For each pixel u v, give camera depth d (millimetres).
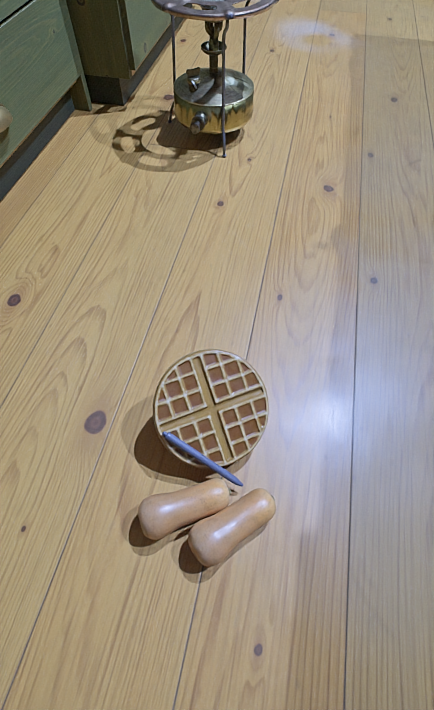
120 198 954
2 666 472
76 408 654
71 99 1153
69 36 1007
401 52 1403
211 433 568
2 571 526
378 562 532
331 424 640
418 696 458
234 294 789
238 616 499
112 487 585
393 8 1633
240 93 986
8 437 627
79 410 652
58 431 632
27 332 738
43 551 539
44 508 569
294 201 949
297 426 638
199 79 965
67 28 993
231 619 498
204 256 847
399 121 1149
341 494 580
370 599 509
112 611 502
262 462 606
